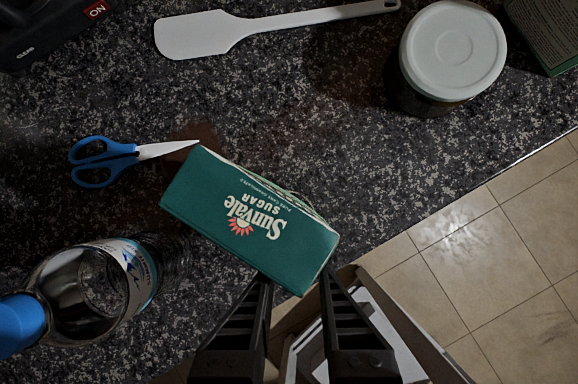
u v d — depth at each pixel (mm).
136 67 365
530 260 1198
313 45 354
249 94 356
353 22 353
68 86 369
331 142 348
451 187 338
